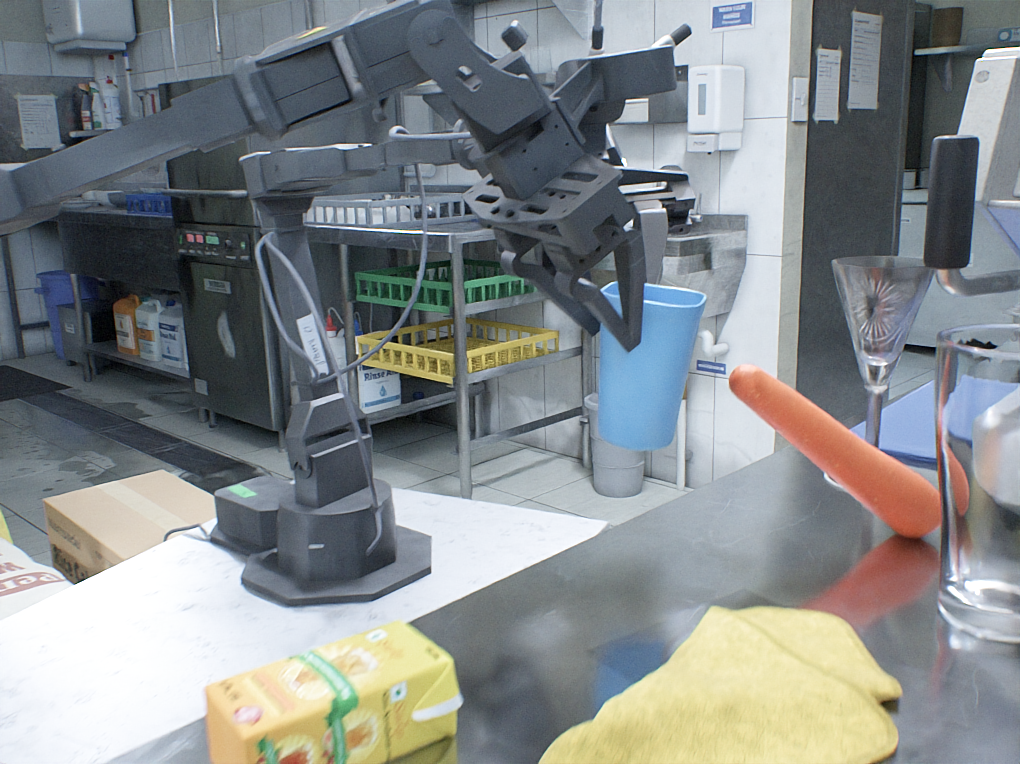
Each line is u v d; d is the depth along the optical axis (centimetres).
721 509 74.6
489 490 331.3
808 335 319.5
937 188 65.8
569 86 55.7
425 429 405.8
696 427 321.7
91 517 182.6
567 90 55.7
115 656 89.4
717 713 45.3
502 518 120.1
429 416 420.0
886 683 48.6
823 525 71.0
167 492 195.1
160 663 87.9
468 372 307.1
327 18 417.7
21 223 53.1
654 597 60.4
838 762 43.4
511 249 60.8
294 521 101.8
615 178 50.1
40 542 297.0
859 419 97.5
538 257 72.0
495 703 49.4
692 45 295.9
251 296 363.8
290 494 106.6
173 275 412.2
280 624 94.6
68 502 191.0
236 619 95.8
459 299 292.2
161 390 486.6
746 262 296.9
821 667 50.0
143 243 426.3
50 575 165.7
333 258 379.3
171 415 438.9
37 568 168.1
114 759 45.7
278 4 440.6
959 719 46.9
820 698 47.1
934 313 509.7
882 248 350.1
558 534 114.7
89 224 462.5
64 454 385.2
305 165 92.3
